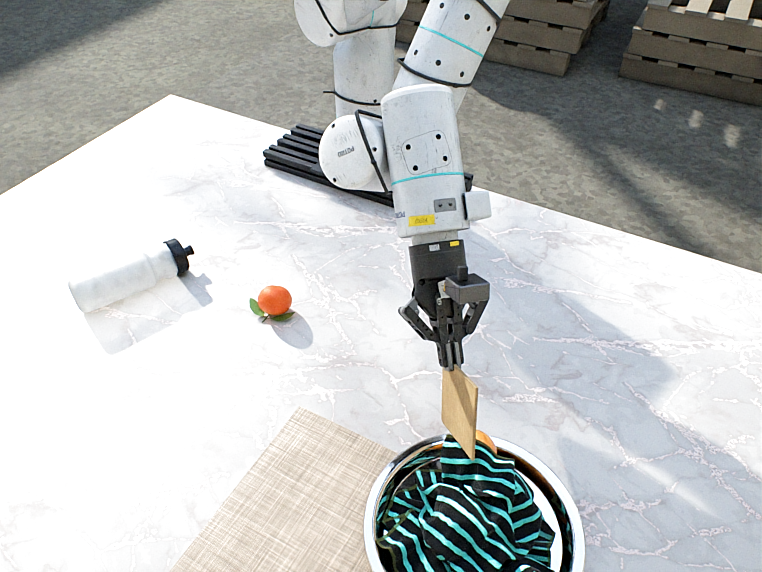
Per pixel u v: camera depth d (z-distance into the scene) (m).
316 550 0.868
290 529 0.890
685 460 0.971
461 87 0.930
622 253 1.320
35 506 0.914
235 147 1.614
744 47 3.152
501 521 0.832
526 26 3.443
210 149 1.607
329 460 0.968
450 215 0.823
